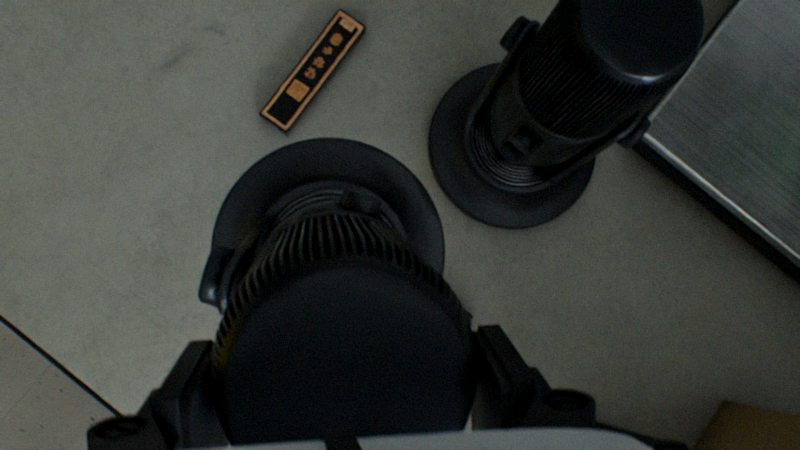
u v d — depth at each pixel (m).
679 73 0.298
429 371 0.157
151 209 0.494
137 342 0.482
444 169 0.507
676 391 0.512
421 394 0.157
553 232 0.518
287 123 0.501
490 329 0.181
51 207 0.488
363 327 0.154
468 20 0.533
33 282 0.481
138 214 0.493
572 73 0.313
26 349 1.324
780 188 0.490
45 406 1.315
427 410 0.158
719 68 0.497
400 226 0.358
